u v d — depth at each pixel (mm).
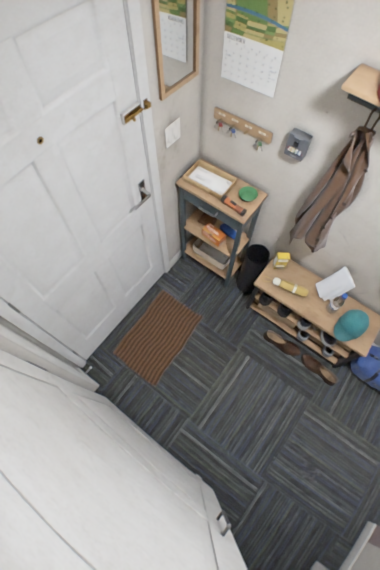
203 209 1806
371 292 1814
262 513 1807
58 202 1183
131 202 1606
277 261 1949
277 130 1427
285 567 1663
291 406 2086
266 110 1383
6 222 1036
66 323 1732
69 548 313
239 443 1993
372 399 2087
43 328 1571
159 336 2309
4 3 621
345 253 1728
